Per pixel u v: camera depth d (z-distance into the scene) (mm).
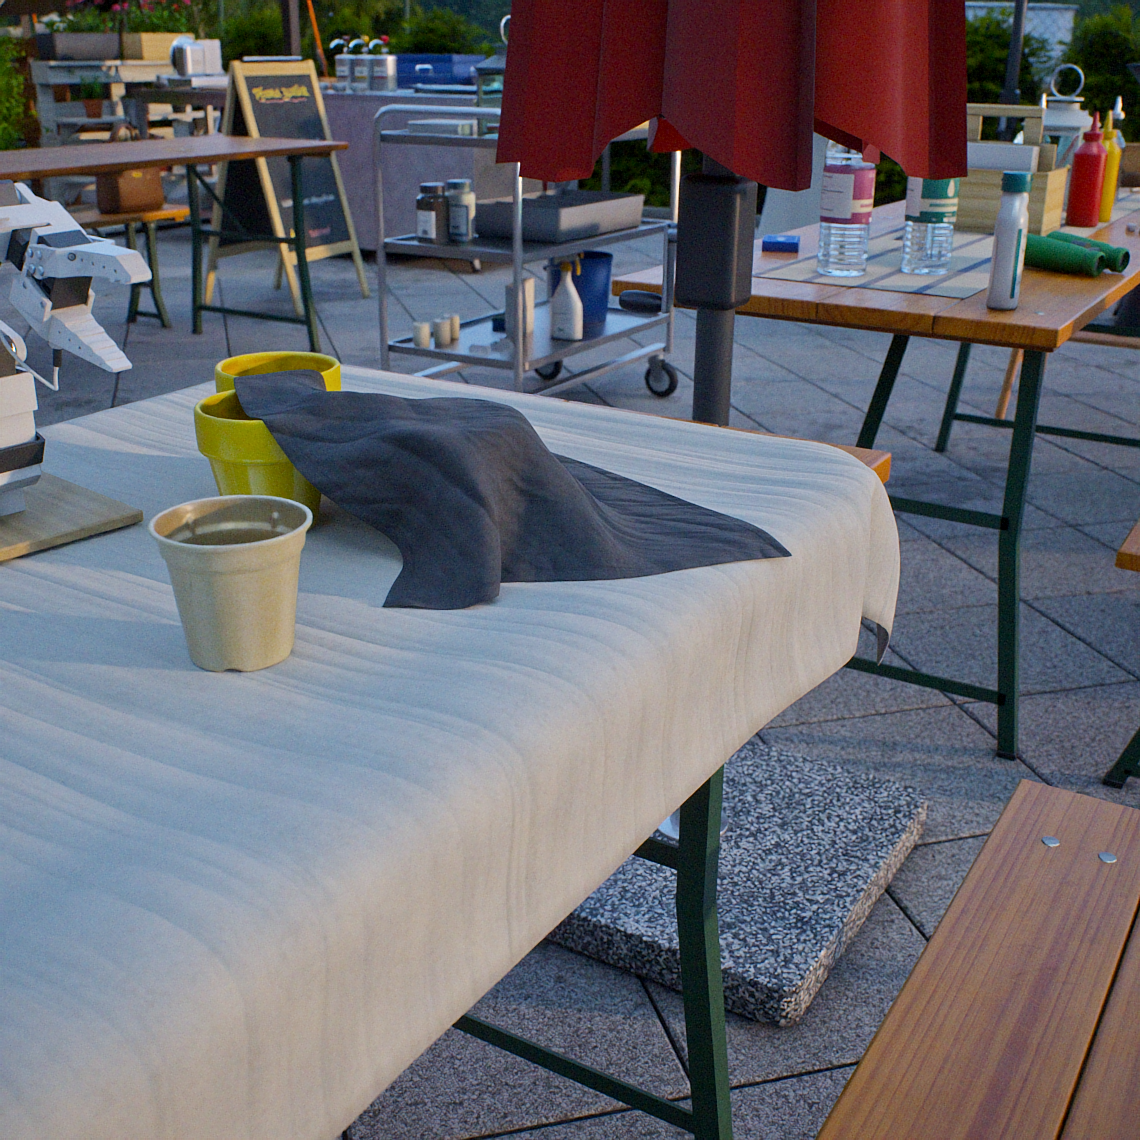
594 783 769
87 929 536
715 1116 1279
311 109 5954
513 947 724
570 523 920
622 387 4651
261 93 5655
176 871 574
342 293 6345
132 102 8073
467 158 6649
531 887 732
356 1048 615
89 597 882
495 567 875
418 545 929
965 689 2241
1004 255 1870
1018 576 2151
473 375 4795
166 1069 497
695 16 1359
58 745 695
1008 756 2235
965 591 2934
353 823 618
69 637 822
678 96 1403
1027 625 2764
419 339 3945
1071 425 4253
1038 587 2961
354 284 6585
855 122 1436
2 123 7399
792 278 2127
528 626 827
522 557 921
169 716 727
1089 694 2470
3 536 953
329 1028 593
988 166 2668
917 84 1497
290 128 5814
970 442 4053
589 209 4011
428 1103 1496
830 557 1046
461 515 887
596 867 794
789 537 1000
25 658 794
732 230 1577
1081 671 2560
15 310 5890
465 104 6558
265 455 944
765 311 1997
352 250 6150
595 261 4244
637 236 4118
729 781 2037
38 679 768
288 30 9574
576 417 1307
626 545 962
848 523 1068
